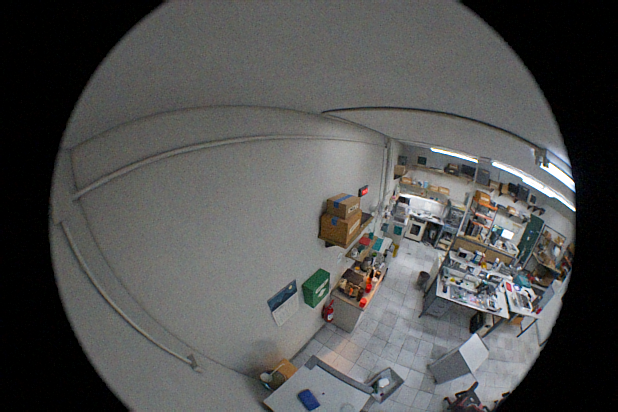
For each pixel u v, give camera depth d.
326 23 0.102
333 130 1.051
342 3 0.056
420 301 2.459
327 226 1.198
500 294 1.219
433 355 1.387
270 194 0.792
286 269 1.075
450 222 3.513
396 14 0.054
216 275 0.640
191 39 0.070
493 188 2.288
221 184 0.566
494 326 1.001
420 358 1.433
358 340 2.000
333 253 1.649
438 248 3.893
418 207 4.429
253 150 0.634
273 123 0.661
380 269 2.327
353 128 1.277
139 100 0.136
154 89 0.139
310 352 1.871
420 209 4.398
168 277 0.438
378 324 2.217
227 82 0.267
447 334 1.619
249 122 0.565
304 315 1.565
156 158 0.312
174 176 0.399
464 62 0.082
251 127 0.582
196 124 0.396
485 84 0.097
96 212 0.160
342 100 0.542
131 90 0.086
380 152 2.105
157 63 0.075
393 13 0.054
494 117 0.196
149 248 0.363
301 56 0.205
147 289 0.353
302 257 1.195
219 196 0.574
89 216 0.133
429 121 0.619
